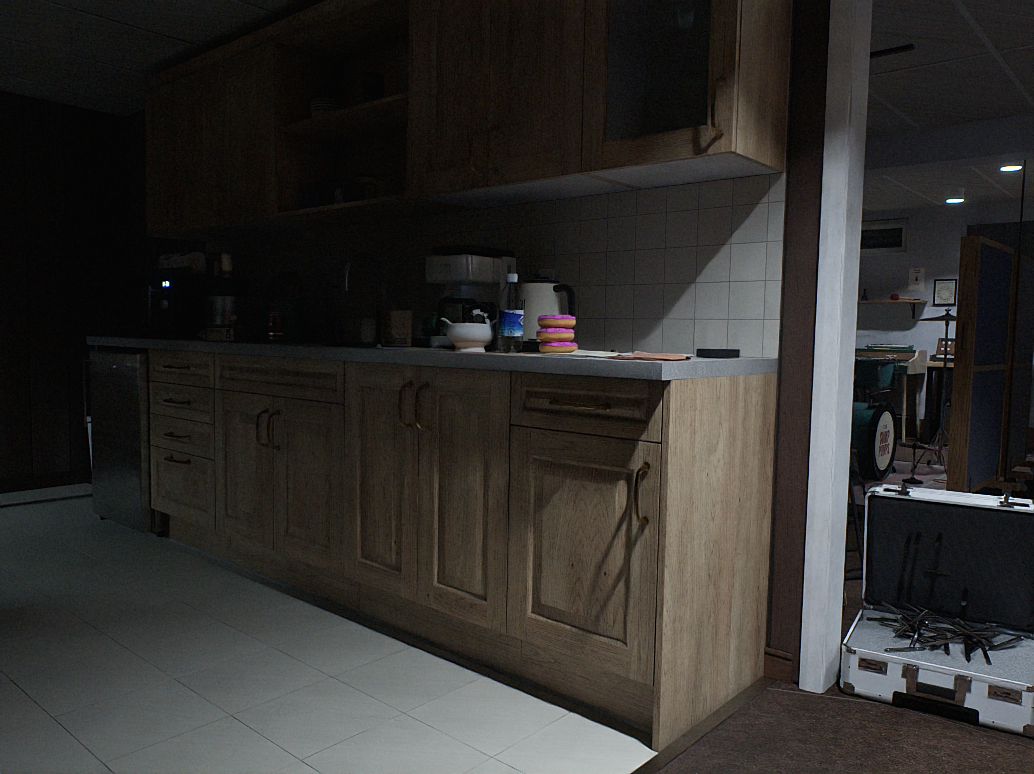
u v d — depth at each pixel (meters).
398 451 2.421
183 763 1.763
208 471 3.194
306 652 2.378
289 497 2.826
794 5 2.143
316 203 3.248
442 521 2.302
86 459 4.836
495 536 2.158
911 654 2.109
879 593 2.439
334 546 2.649
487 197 2.673
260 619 2.639
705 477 1.932
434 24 2.606
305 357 2.644
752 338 2.254
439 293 3.093
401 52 3.141
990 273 4.395
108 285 4.870
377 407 2.471
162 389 3.431
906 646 2.162
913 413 7.827
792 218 2.169
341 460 2.603
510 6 2.388
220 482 3.134
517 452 2.093
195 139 3.673
